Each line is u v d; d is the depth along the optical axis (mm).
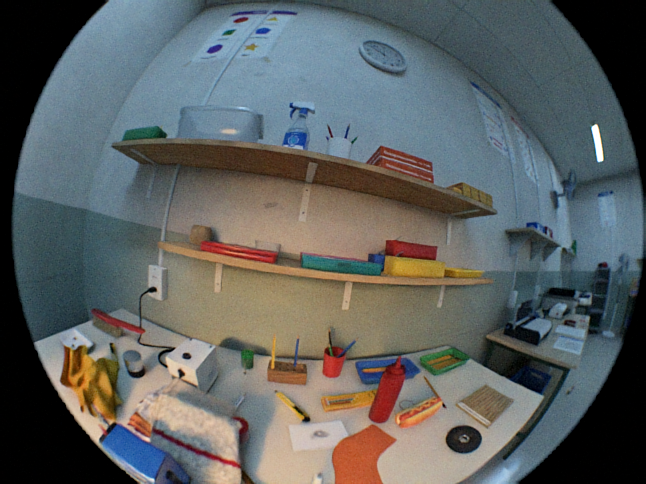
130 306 457
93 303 380
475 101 922
